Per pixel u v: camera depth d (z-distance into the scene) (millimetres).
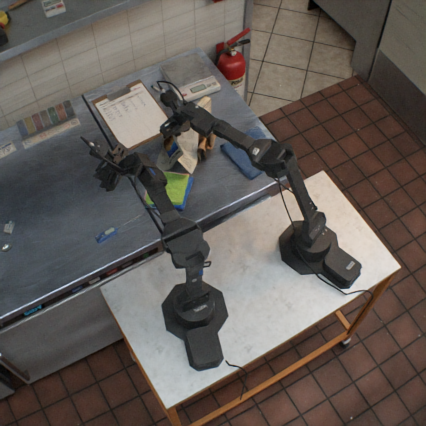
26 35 1661
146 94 2225
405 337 2605
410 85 3062
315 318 1738
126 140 2105
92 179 2021
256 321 1738
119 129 2134
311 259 1808
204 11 2300
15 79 2060
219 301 1765
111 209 1954
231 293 1788
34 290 1797
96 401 2472
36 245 1884
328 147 3200
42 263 1848
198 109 1679
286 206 1952
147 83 2262
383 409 2425
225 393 2491
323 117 3317
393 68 3134
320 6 3683
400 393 2460
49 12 1686
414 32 2809
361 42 3308
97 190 1996
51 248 1877
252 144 1626
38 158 2075
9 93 2099
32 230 1914
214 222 1998
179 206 1934
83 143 2107
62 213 1948
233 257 1854
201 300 1657
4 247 1874
